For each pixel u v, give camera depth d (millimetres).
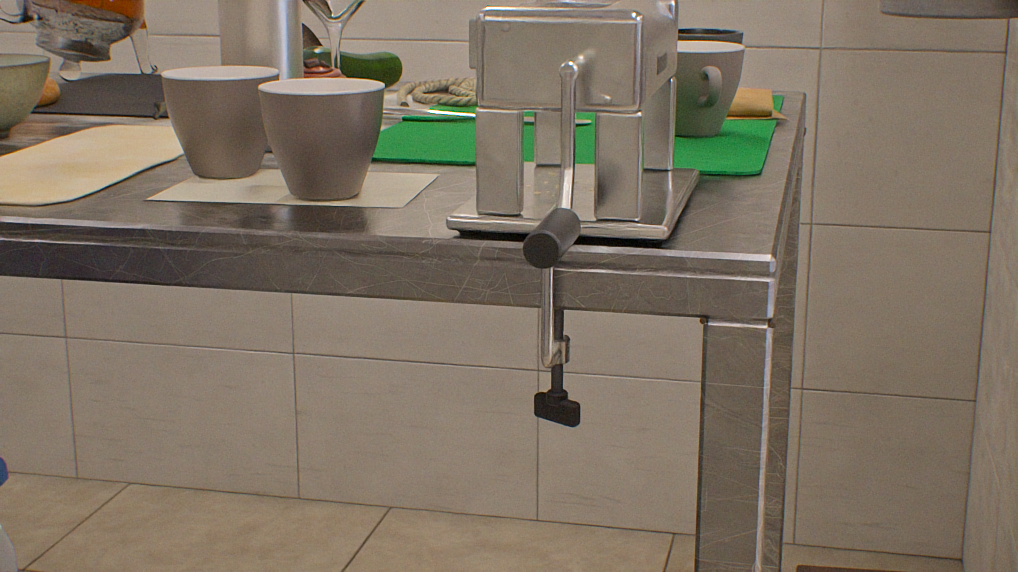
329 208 952
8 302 2708
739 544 870
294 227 895
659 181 973
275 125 949
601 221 849
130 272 915
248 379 2637
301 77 1175
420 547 2473
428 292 873
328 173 956
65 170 1073
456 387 2550
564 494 2555
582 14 822
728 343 840
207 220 915
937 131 2263
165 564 2409
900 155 2284
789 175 1081
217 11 2475
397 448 2605
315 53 1455
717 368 845
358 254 880
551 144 1025
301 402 2625
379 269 877
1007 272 2047
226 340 2627
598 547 2474
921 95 2254
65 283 2672
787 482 2459
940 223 2296
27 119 1355
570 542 2494
